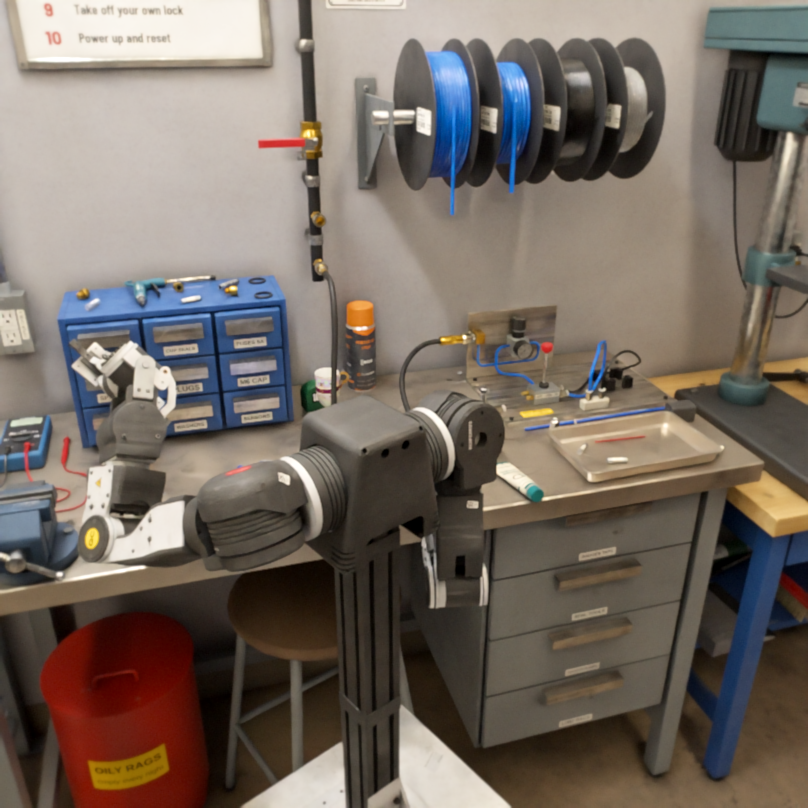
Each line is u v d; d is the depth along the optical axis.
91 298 1.551
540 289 1.918
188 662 1.679
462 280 1.848
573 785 1.903
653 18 1.718
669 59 1.768
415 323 1.859
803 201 2.032
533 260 1.879
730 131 1.743
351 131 1.634
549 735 2.036
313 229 1.635
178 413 1.538
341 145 1.640
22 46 1.399
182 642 1.729
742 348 1.835
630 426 1.622
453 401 1.016
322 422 0.914
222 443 1.578
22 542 1.131
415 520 1.017
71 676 1.629
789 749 1.998
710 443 1.522
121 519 0.963
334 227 1.708
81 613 1.927
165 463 1.506
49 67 1.424
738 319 2.131
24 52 1.404
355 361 1.766
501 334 1.821
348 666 1.071
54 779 1.697
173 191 1.583
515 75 1.452
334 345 1.527
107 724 1.563
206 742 2.015
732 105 1.725
